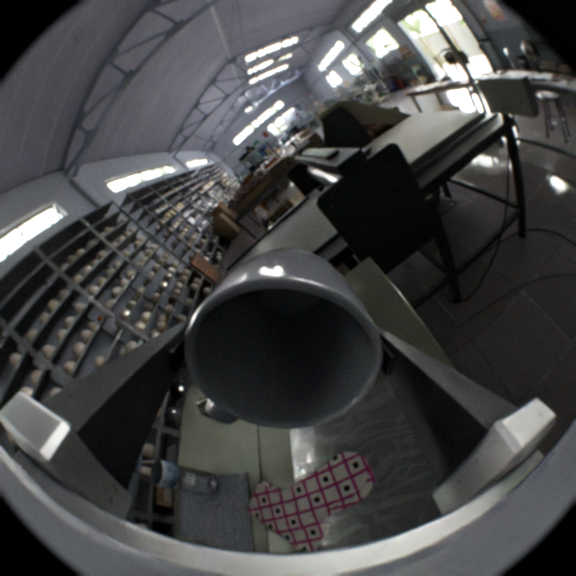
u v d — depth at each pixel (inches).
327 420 3.79
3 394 19.97
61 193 95.38
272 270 2.98
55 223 85.28
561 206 23.86
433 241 54.85
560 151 20.82
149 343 2.75
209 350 4.03
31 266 57.48
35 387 34.24
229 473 14.15
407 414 2.53
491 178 47.48
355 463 9.38
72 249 84.19
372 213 26.30
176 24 57.86
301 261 3.51
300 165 51.56
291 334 6.53
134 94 125.59
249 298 6.35
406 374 2.76
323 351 5.46
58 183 93.99
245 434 16.21
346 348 4.68
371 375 3.33
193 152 454.55
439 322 41.50
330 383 4.47
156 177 236.36
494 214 42.19
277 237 50.84
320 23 190.44
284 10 131.13
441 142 25.22
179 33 94.94
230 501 11.80
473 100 43.07
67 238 85.85
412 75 204.93
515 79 8.43
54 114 53.46
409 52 160.24
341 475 9.31
